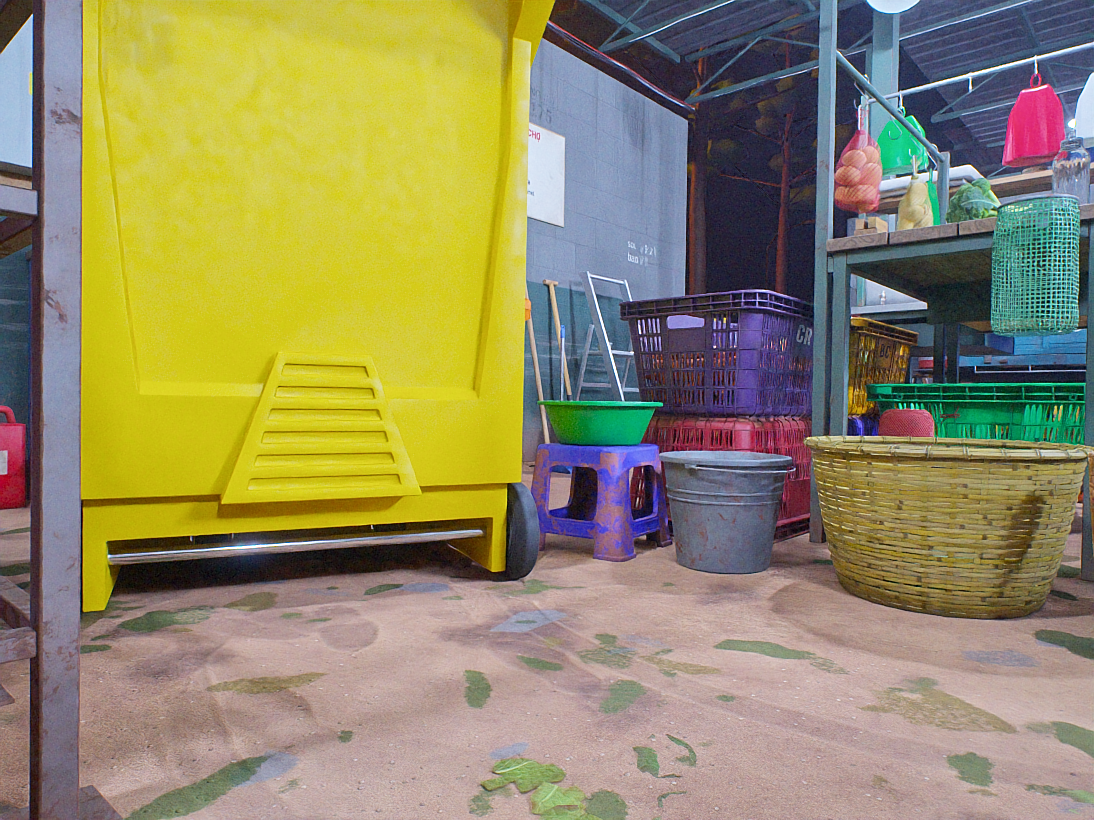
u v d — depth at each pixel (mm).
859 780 705
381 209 1313
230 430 1196
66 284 603
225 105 1193
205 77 1178
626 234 5147
